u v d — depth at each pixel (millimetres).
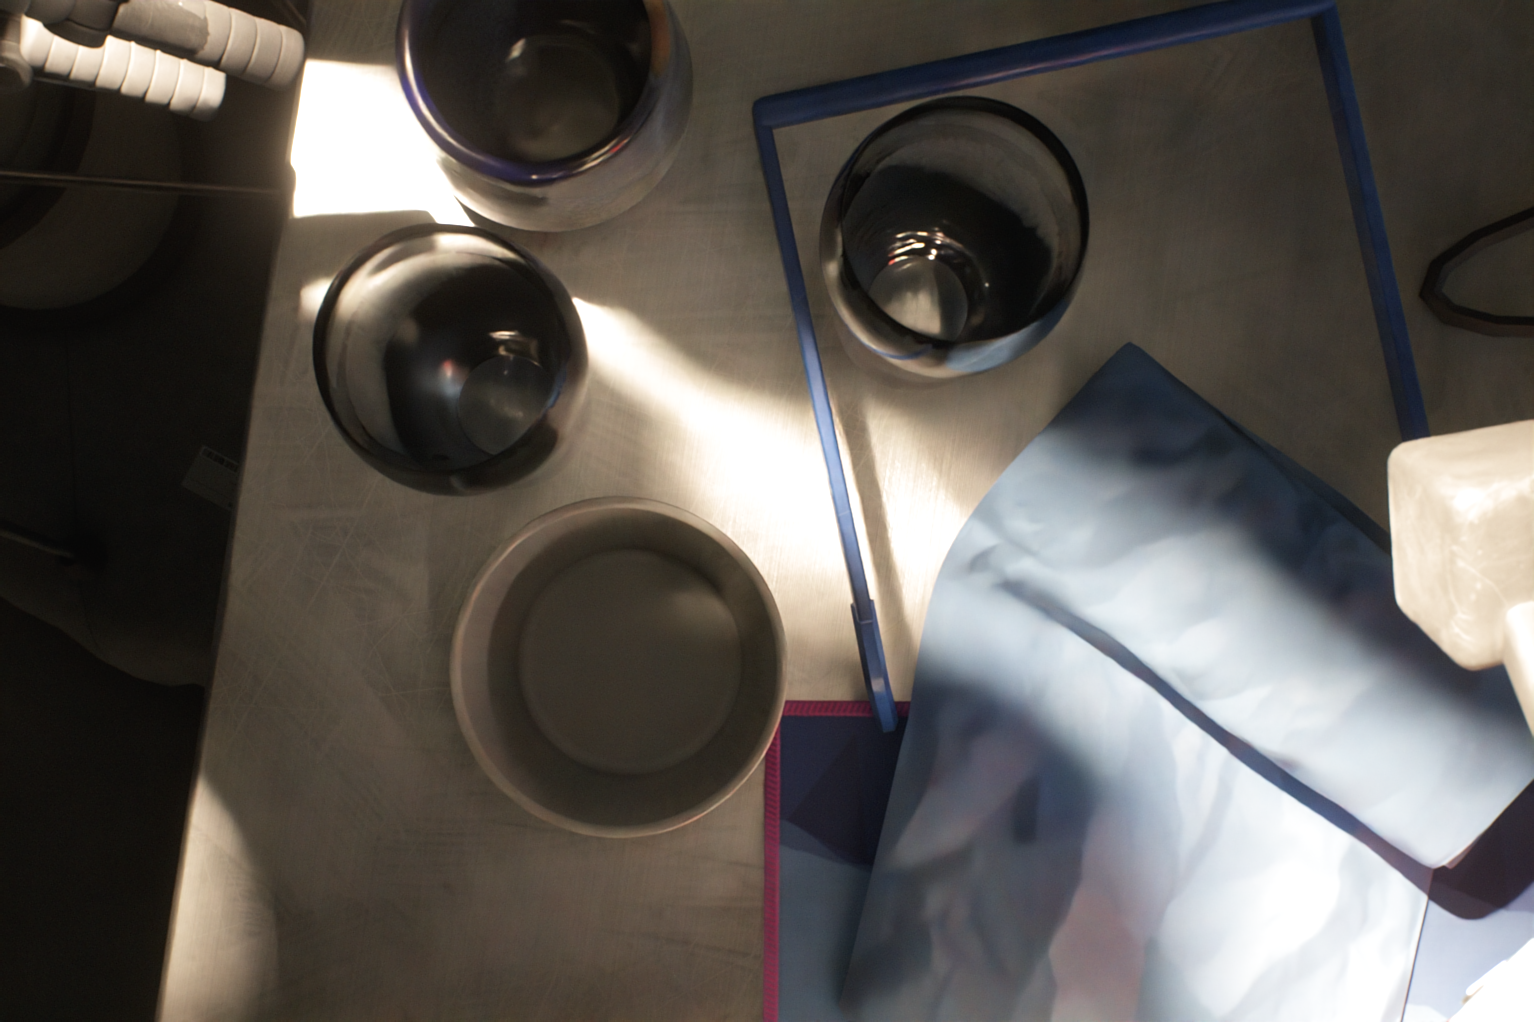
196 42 481
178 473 1288
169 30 476
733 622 573
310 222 586
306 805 581
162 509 1287
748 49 587
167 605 1287
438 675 582
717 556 540
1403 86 586
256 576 583
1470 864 576
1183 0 587
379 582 583
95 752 1463
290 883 580
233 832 580
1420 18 587
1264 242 585
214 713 582
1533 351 584
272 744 581
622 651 575
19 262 1132
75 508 1288
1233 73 587
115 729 1464
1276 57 587
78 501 1288
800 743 578
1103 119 586
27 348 1291
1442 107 586
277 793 581
